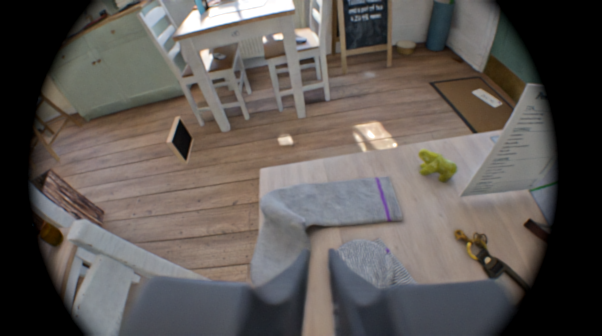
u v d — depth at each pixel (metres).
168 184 1.522
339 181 0.416
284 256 0.345
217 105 1.593
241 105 1.734
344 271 0.096
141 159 1.739
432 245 0.326
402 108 1.652
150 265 0.346
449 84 1.751
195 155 1.664
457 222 0.340
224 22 1.184
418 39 2.263
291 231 0.352
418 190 0.387
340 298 0.084
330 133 1.596
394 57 2.141
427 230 0.341
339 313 0.088
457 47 2.028
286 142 1.605
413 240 0.336
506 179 0.316
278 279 0.088
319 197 0.400
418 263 0.314
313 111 1.780
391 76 1.937
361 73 2.028
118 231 1.337
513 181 0.319
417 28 2.176
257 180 1.429
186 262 1.155
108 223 1.388
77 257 0.808
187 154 1.653
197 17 1.380
